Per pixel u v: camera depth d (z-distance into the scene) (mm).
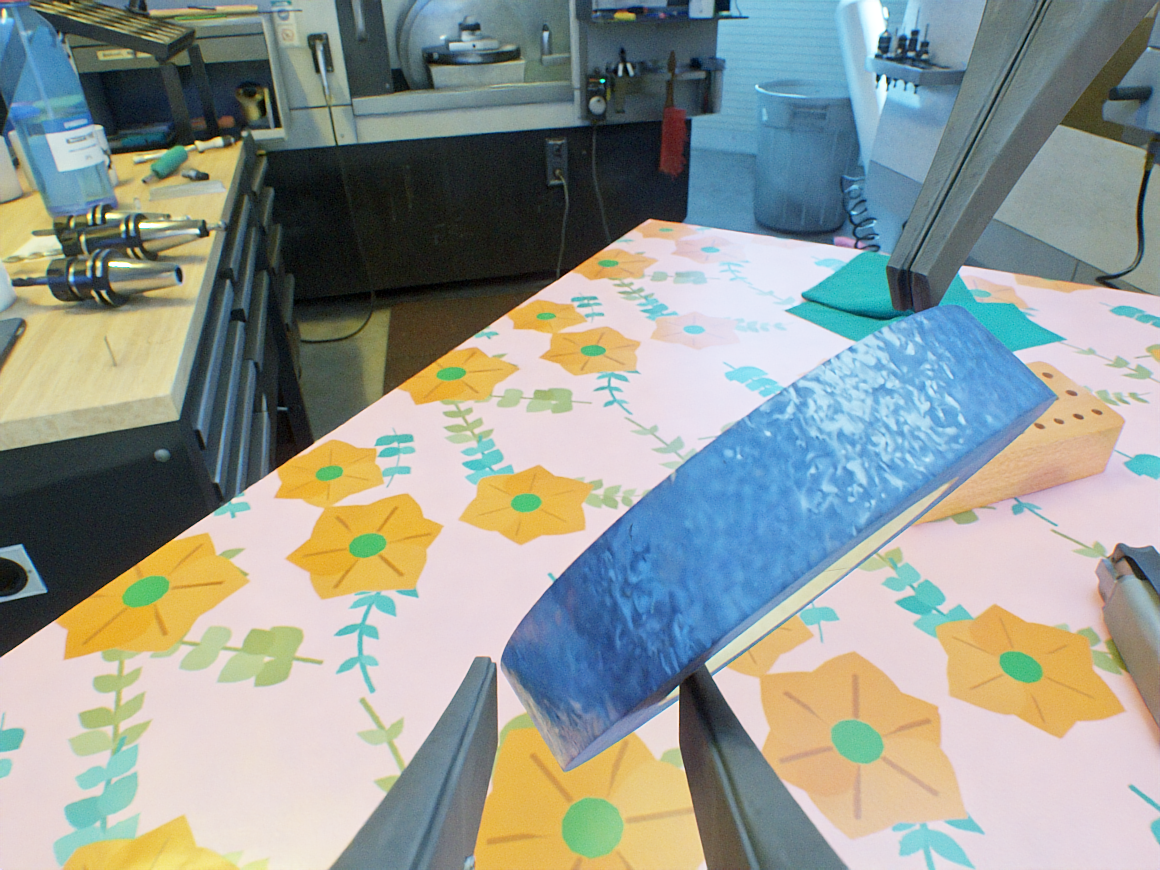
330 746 413
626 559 119
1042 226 2140
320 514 584
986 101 184
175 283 842
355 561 539
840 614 486
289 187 2707
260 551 549
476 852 362
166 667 460
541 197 2956
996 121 180
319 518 580
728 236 1111
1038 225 2155
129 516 736
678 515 116
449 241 2957
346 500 598
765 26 4755
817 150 3476
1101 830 361
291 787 392
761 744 408
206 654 469
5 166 1244
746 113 5076
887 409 115
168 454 714
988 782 385
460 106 2687
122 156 1527
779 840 89
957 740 406
